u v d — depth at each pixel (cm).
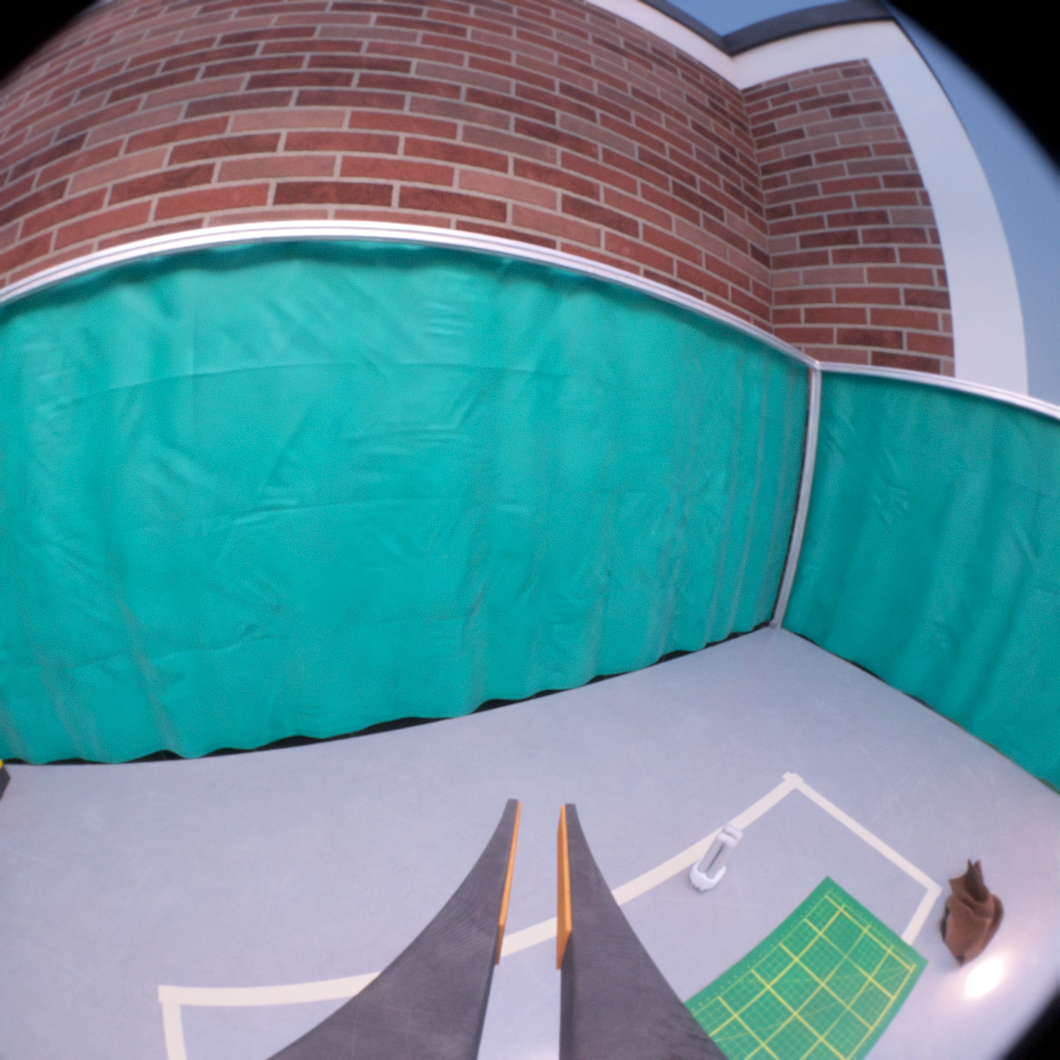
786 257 85.1
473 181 58.4
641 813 50.5
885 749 54.1
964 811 34.2
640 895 38.6
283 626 55.6
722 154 71.8
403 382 51.7
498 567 66.8
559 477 65.4
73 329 30.0
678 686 79.3
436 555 60.4
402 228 40.4
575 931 7.1
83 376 33.3
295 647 56.8
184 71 22.8
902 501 68.2
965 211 26.5
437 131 51.3
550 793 54.7
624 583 77.0
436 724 68.3
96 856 31.6
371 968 29.8
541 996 27.9
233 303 39.1
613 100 57.2
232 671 53.5
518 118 54.4
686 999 25.4
